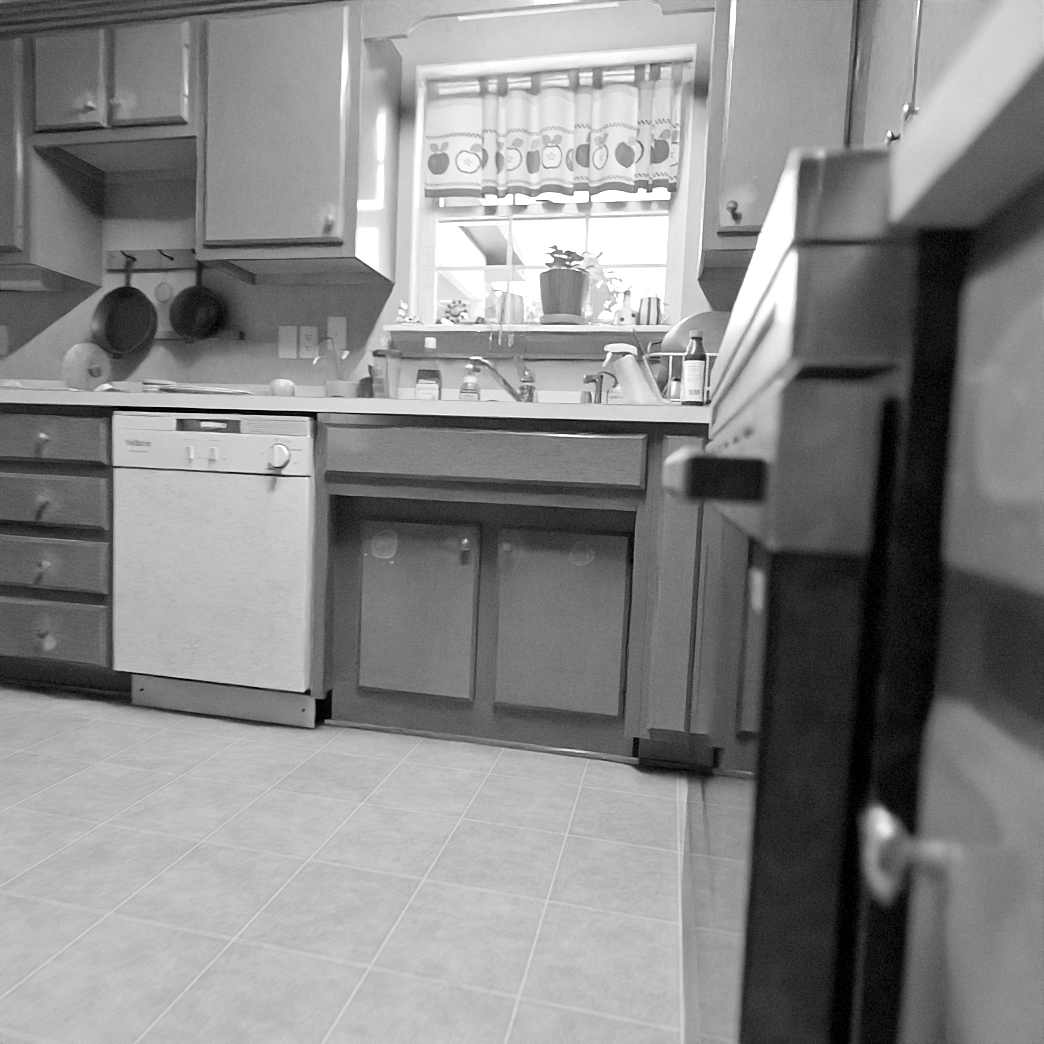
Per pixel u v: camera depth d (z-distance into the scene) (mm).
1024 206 277
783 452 355
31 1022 902
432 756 1781
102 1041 878
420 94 2363
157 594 1923
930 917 278
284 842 1351
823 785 363
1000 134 242
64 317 2683
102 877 1215
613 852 1368
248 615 1867
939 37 1231
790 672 363
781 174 1821
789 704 364
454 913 1160
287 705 1937
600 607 1769
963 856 252
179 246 2562
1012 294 240
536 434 1683
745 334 579
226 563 1872
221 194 2158
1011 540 231
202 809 1463
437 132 2358
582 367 2281
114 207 2609
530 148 2317
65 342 2689
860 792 375
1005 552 234
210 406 1843
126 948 1044
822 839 364
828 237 344
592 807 1548
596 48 2212
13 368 2746
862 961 361
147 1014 923
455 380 2373
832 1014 404
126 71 2201
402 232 2381
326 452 1800
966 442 271
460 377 2369
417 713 1912
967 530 265
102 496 1952
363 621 1907
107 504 1962
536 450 1685
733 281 2168
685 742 1671
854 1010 364
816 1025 371
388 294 2405
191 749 1758
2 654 2060
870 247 341
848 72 1774
